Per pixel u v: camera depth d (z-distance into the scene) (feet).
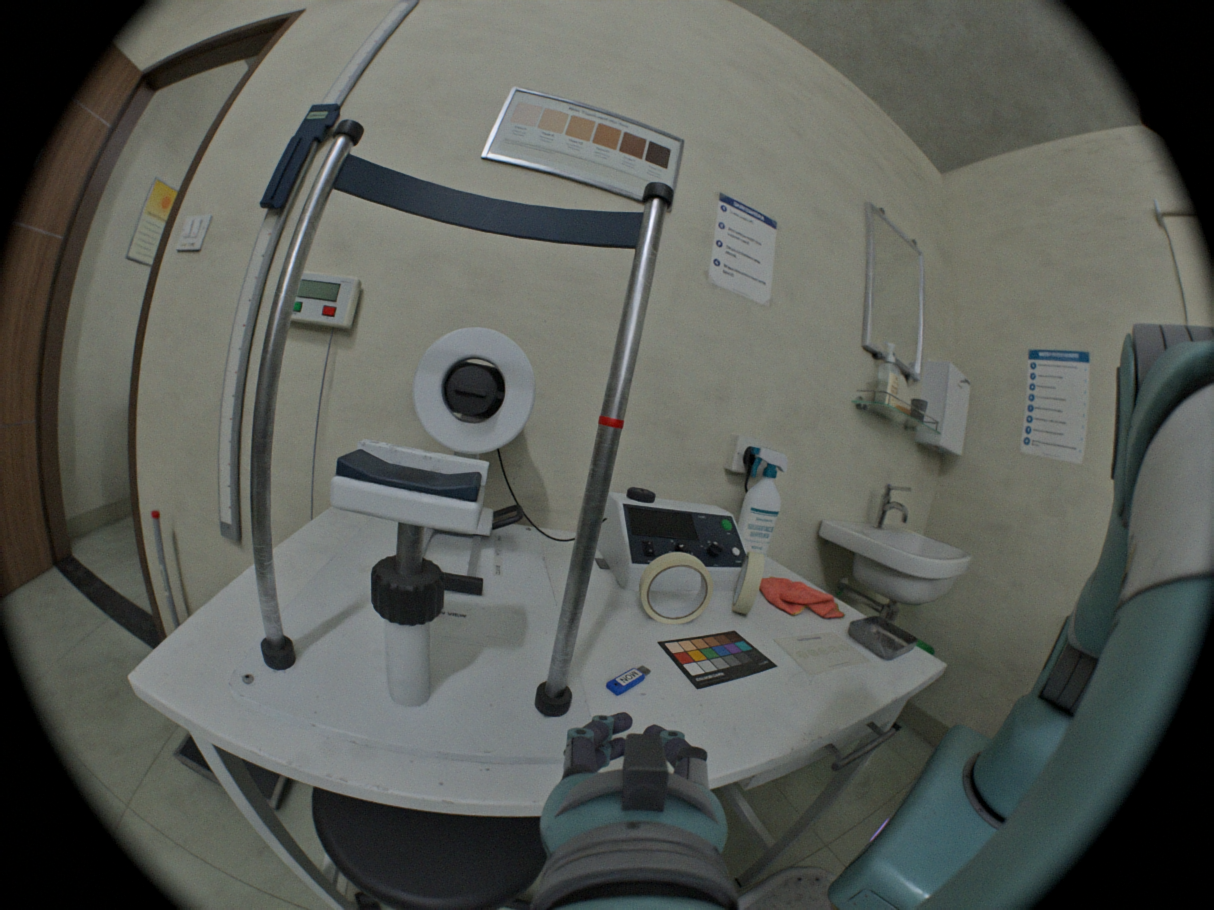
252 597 0.808
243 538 1.846
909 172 3.268
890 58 2.088
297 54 1.287
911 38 1.582
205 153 1.229
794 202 2.731
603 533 2.183
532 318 2.284
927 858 0.247
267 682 0.525
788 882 0.966
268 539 0.594
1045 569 2.042
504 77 1.935
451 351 1.555
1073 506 1.832
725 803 2.298
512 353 1.632
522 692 0.860
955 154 2.969
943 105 2.277
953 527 3.524
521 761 0.638
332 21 1.285
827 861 1.392
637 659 1.184
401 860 0.607
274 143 1.493
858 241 3.007
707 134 2.430
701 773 0.422
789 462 2.995
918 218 3.352
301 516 1.989
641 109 2.257
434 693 0.756
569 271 2.306
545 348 2.332
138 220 1.817
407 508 0.587
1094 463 1.602
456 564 1.523
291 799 1.217
